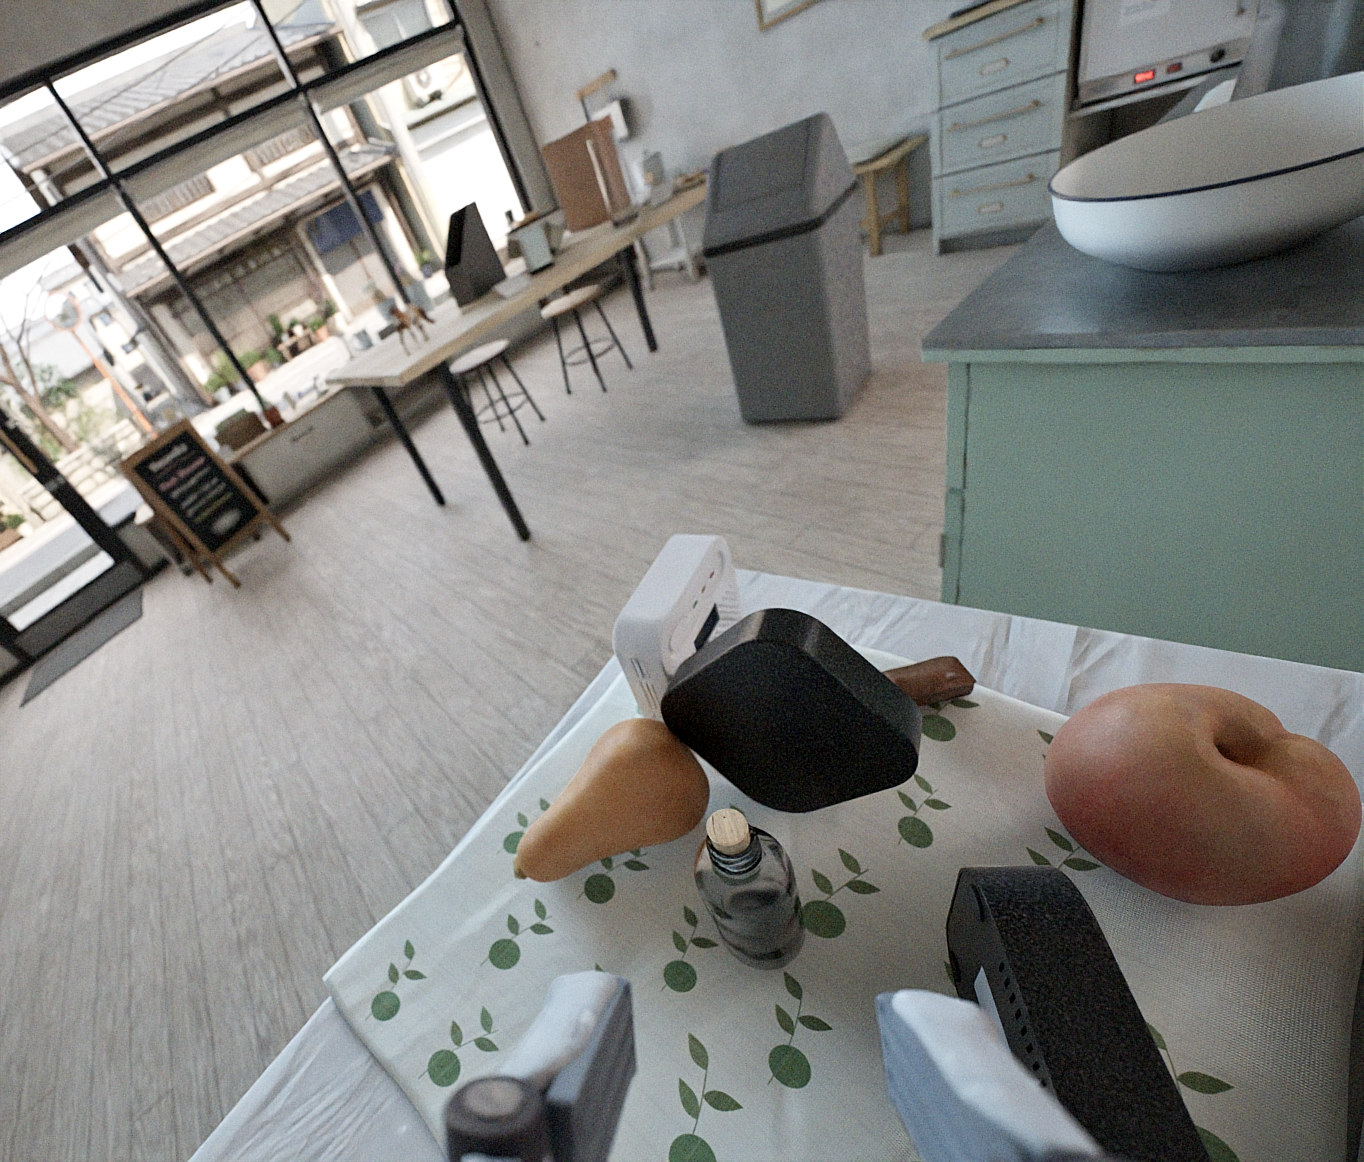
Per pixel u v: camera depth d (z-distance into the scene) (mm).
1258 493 370
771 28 2703
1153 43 1583
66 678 3255
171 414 3658
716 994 247
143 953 1371
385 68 3718
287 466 3763
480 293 2073
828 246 1520
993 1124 51
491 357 2546
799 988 235
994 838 242
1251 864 162
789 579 420
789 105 2874
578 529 1989
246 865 1456
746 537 1573
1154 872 183
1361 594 356
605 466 2253
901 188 2671
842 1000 225
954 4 2157
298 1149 270
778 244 1549
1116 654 275
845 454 1652
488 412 3427
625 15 3204
